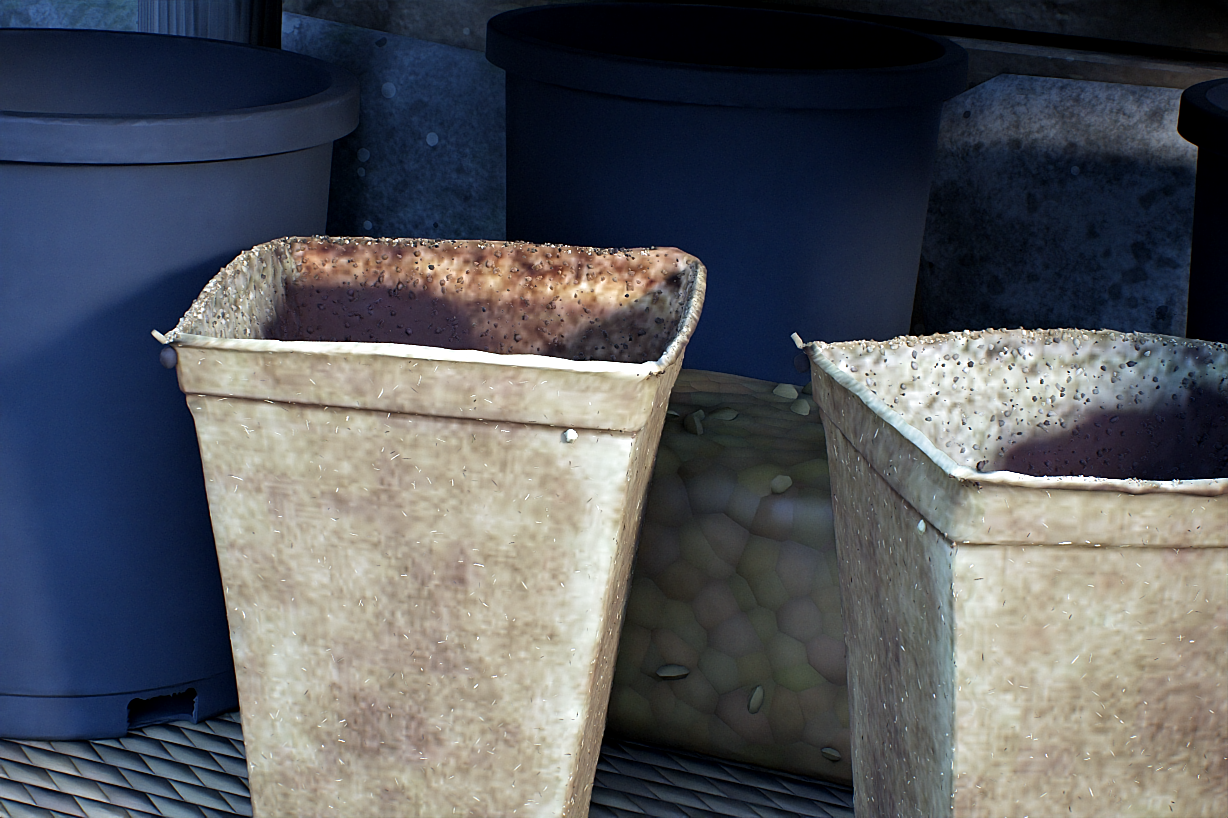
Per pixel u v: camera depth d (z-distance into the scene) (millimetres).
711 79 852
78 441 732
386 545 622
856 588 622
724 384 823
